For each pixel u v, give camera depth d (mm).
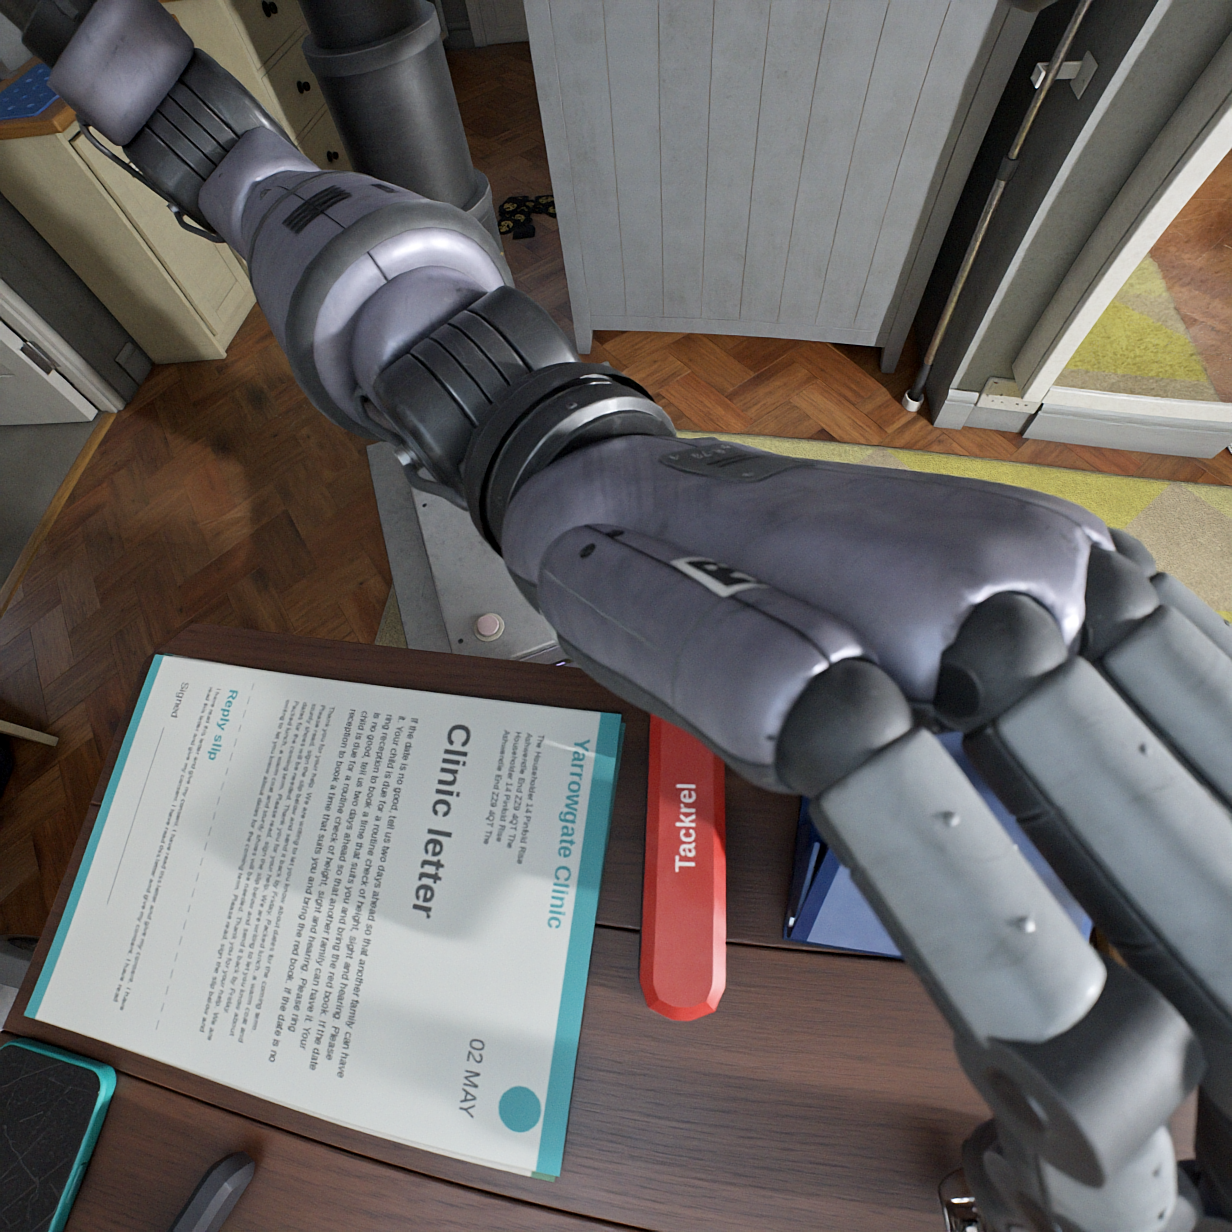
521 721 312
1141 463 1269
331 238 282
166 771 320
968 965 81
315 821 301
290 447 1564
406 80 468
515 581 211
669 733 263
